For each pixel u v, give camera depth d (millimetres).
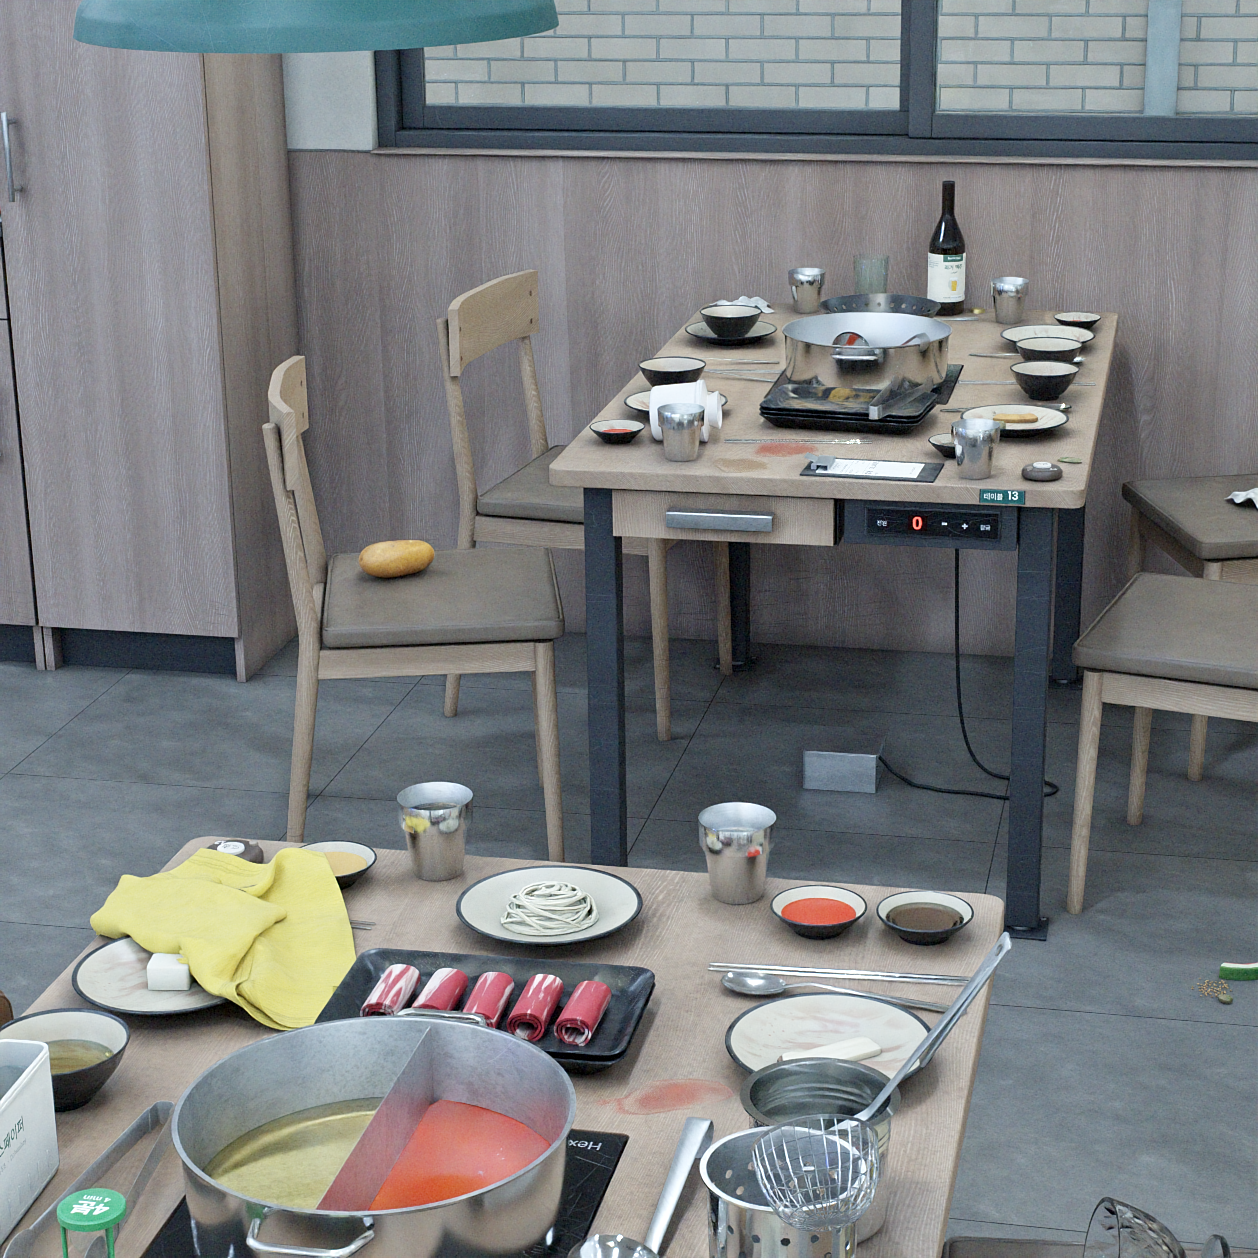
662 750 4775
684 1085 2049
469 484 4803
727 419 4150
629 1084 2054
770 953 2277
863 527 3819
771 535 3854
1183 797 4518
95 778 4685
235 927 2263
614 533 3907
